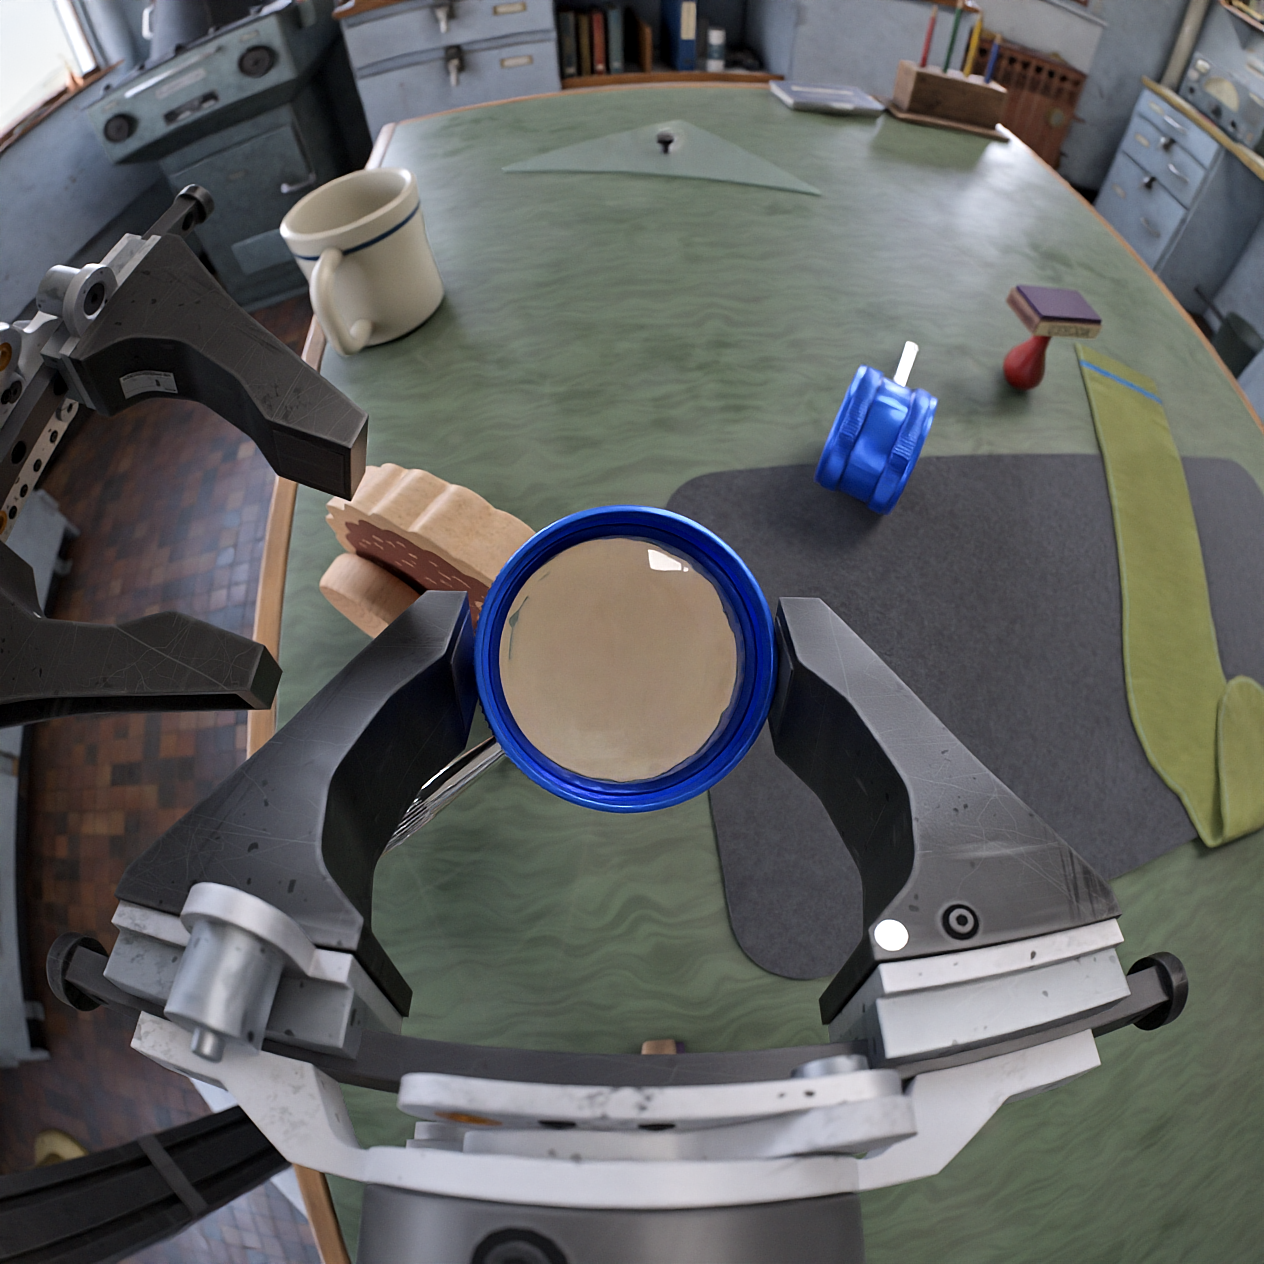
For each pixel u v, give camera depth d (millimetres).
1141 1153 161
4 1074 773
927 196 416
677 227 383
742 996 212
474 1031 208
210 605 1254
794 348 332
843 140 457
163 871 71
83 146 958
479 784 245
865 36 1111
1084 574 273
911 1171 51
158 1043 57
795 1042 204
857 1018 72
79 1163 164
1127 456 301
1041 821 83
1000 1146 177
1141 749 237
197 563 1299
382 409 322
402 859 234
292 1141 52
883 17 1042
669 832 237
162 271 104
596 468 301
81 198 1072
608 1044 206
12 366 86
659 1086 63
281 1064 60
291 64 918
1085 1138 171
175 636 95
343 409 116
